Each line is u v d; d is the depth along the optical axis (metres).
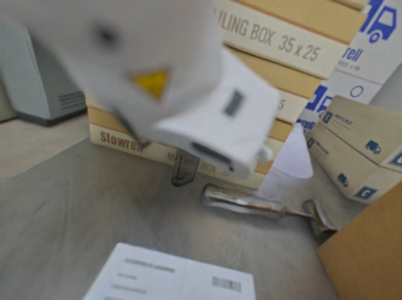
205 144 0.103
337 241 0.235
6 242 0.169
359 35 0.601
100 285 0.160
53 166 0.256
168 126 0.096
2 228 0.178
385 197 0.196
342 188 0.452
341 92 0.695
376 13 0.571
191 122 0.099
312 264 0.244
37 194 0.215
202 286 0.182
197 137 0.100
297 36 0.214
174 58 0.067
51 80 1.315
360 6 0.197
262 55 0.226
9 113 1.371
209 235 0.235
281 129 0.278
